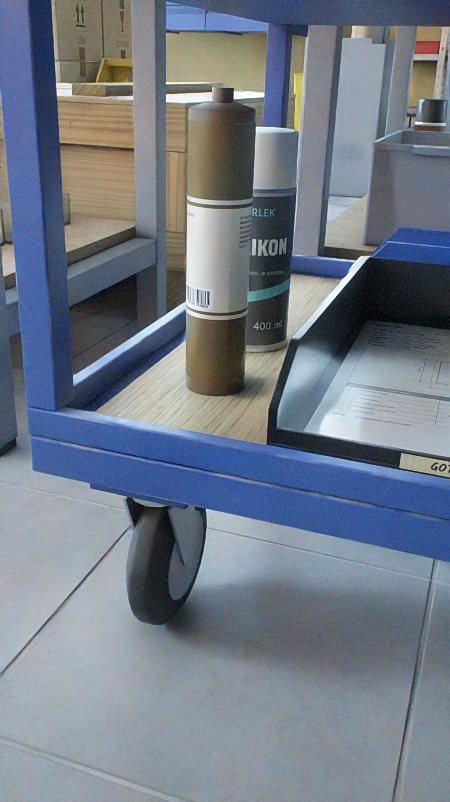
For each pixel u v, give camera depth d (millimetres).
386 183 1122
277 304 697
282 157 645
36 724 556
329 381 638
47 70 449
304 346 566
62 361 519
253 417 577
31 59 435
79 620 660
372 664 623
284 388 527
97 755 533
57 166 475
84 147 1382
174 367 667
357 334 755
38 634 644
